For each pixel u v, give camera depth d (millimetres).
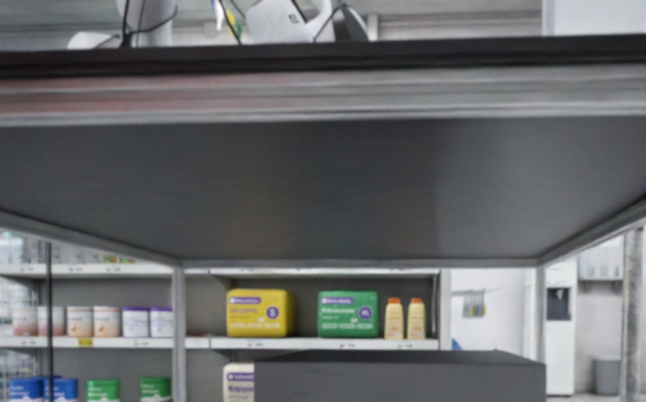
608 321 5214
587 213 1219
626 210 1169
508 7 5061
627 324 2221
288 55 524
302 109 537
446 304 2503
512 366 818
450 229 1437
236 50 527
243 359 2935
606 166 855
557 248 1761
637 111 536
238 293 2654
